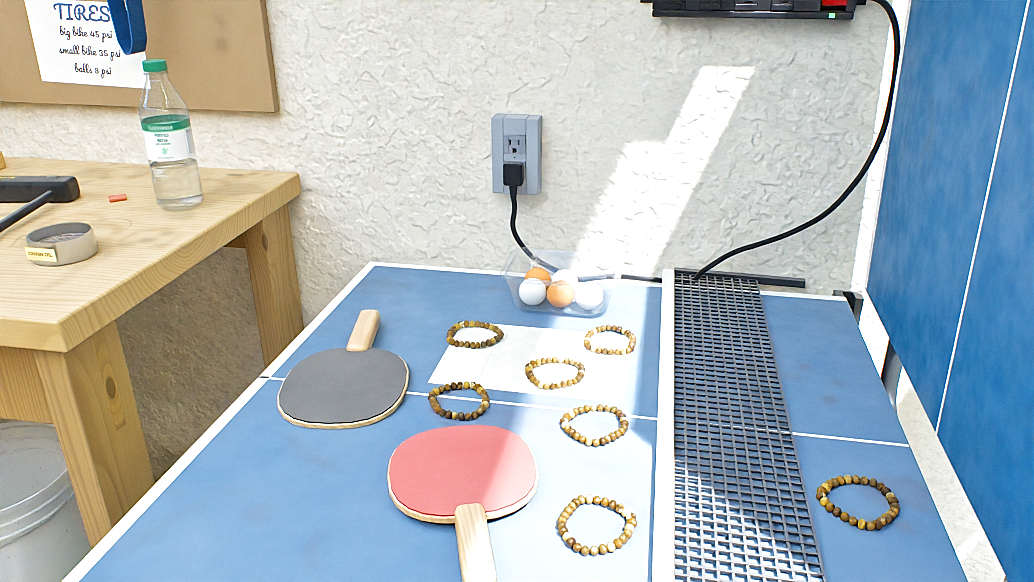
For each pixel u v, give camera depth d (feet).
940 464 4.218
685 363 3.202
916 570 2.199
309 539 2.325
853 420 2.873
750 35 3.537
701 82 3.661
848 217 3.780
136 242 3.290
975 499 2.327
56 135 4.473
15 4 4.112
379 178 4.185
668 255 4.040
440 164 4.084
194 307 4.778
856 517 2.399
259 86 4.029
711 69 3.629
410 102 3.979
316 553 2.272
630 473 2.599
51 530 4.081
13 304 2.745
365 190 4.230
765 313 3.678
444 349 3.378
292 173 4.220
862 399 3.001
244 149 4.273
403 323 3.604
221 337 4.831
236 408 2.965
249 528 2.369
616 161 3.893
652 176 3.888
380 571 2.207
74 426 2.880
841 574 2.187
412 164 4.115
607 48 3.682
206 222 3.513
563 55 3.735
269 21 3.952
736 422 2.824
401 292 3.915
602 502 2.435
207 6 3.909
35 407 3.083
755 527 2.331
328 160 4.201
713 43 3.581
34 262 3.072
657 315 3.665
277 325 4.292
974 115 2.474
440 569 2.213
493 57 3.804
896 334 3.217
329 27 3.904
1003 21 2.282
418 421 2.882
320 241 4.414
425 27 3.810
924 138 2.967
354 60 3.948
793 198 3.795
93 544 3.129
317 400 2.953
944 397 2.624
